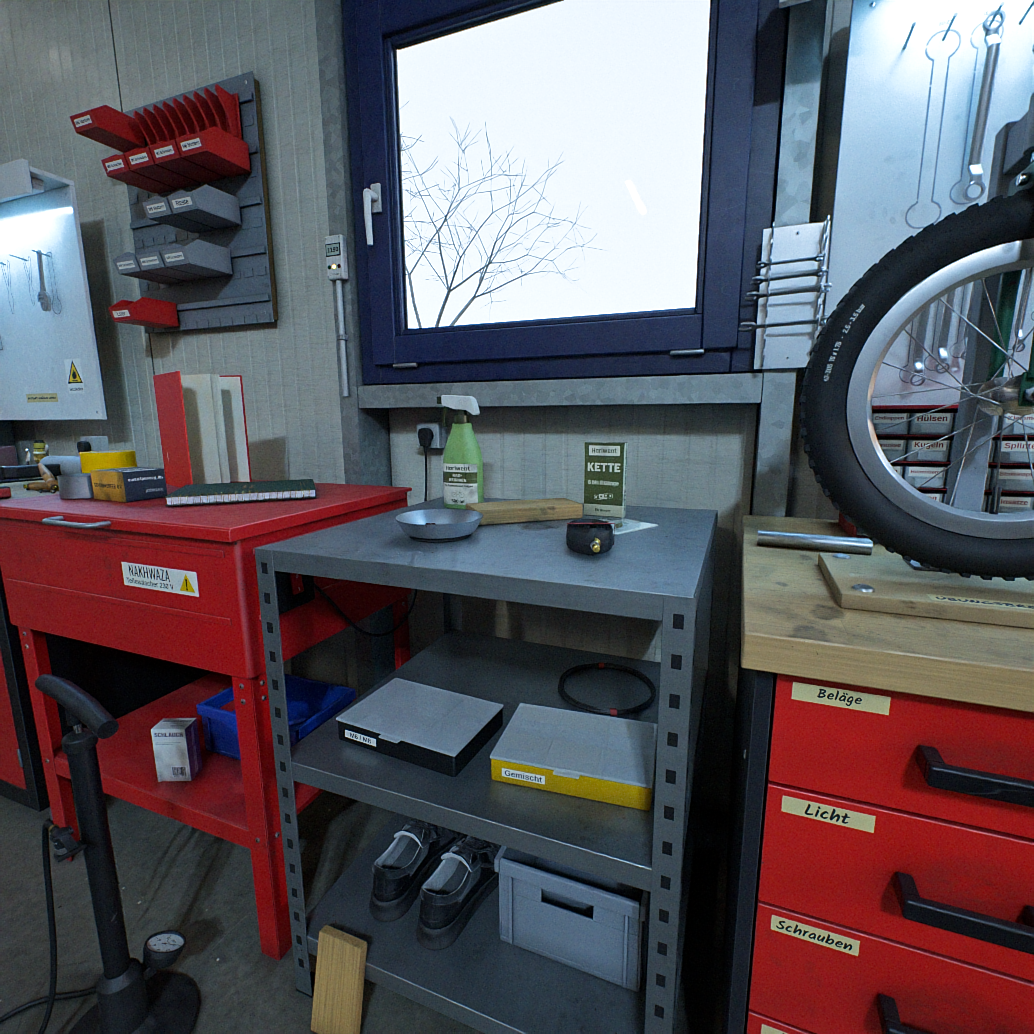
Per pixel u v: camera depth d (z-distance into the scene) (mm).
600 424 1420
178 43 1720
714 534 1194
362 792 874
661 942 712
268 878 1046
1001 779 475
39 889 1245
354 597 1207
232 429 1467
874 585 634
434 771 899
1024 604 566
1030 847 508
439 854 1139
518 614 1606
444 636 1448
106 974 902
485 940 979
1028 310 937
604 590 663
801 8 1009
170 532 942
